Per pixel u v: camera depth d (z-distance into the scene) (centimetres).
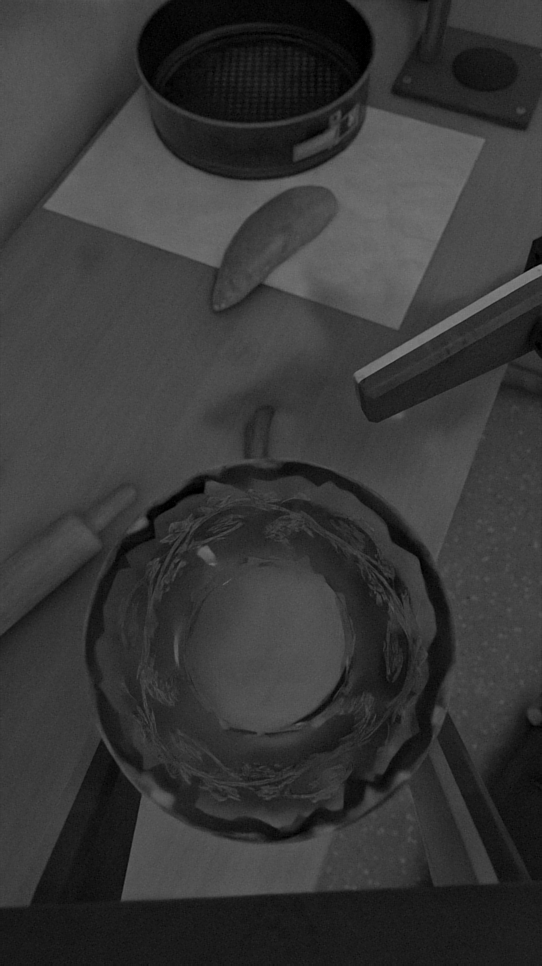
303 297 63.2
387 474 55.2
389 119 73.7
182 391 59.0
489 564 141.8
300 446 56.4
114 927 8.0
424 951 7.6
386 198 68.5
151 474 55.6
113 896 11.9
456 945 7.6
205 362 60.3
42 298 63.9
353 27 72.9
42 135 69.0
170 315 62.7
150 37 72.0
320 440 56.6
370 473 55.2
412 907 8.1
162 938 7.8
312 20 76.8
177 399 58.7
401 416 57.5
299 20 77.5
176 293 63.8
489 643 134.6
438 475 55.0
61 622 50.4
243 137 64.9
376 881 117.3
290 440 56.7
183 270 65.0
